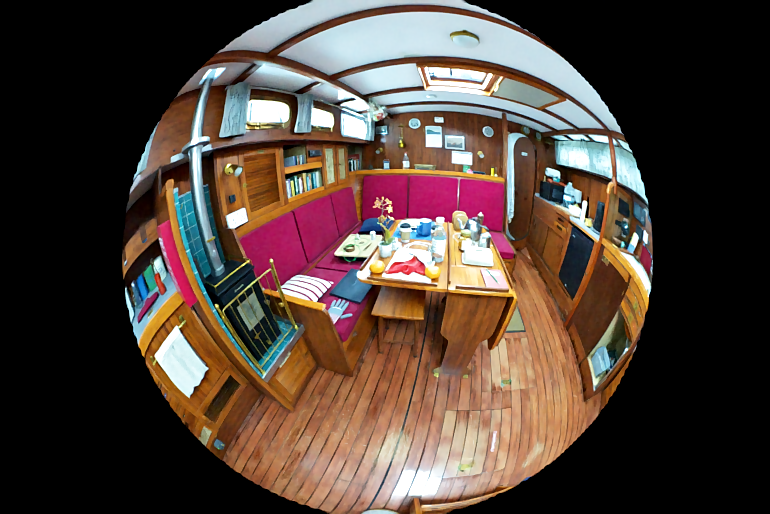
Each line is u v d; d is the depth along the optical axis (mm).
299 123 1098
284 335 924
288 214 1349
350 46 539
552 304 1540
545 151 1868
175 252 340
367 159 2684
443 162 2443
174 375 259
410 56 704
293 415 816
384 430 790
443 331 953
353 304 1171
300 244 1493
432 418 843
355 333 1165
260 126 771
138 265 327
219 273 657
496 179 2060
